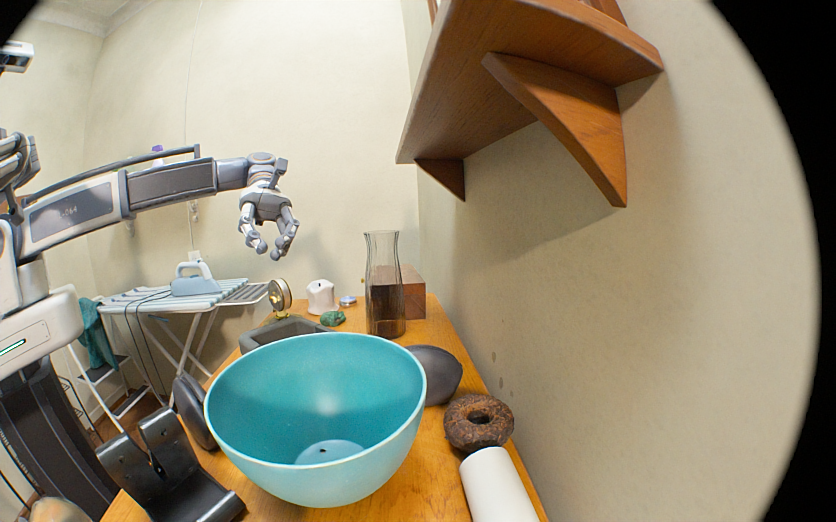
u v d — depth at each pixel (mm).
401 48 940
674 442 75
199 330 1418
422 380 207
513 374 327
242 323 1392
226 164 434
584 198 170
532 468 248
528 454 263
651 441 94
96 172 285
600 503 124
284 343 288
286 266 1289
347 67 981
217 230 1235
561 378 216
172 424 182
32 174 136
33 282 217
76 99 757
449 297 704
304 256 1272
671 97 56
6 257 141
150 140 1061
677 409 79
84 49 554
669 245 92
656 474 80
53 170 789
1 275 135
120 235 1237
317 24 891
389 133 1087
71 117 787
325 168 1143
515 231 308
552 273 234
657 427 92
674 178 78
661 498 67
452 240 634
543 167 222
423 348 333
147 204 355
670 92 55
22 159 80
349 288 1316
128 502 159
